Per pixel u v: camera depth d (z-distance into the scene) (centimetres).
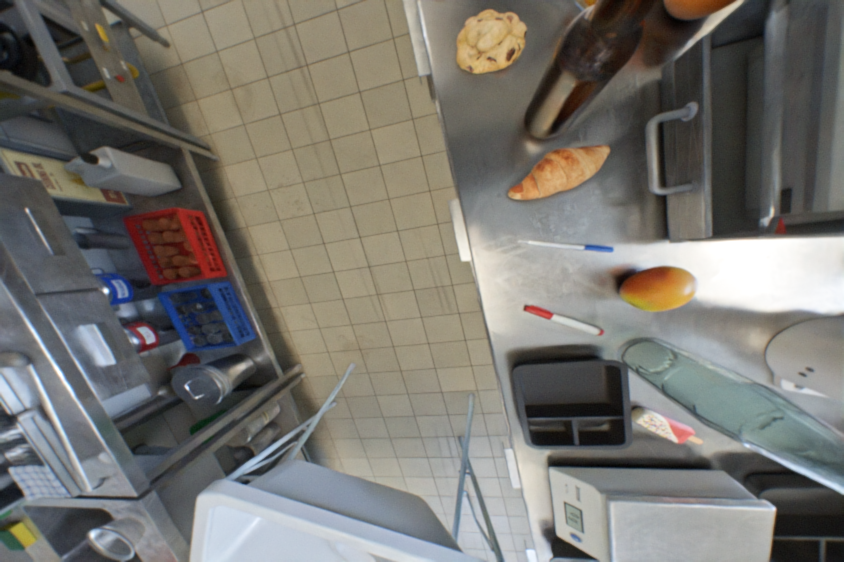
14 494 81.6
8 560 91.2
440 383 148.8
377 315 143.5
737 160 32.2
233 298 126.9
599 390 47.0
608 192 39.0
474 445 156.4
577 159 34.4
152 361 146.1
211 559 79.4
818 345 36.6
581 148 35.5
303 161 127.7
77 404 69.7
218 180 136.6
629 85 35.4
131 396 134.5
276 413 142.6
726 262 39.2
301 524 65.8
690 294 34.3
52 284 70.6
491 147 39.8
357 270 138.3
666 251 39.9
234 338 122.5
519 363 47.6
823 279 37.9
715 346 42.5
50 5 110.0
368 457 171.1
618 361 41.3
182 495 88.0
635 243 40.3
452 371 145.7
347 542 65.0
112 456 73.7
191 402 119.4
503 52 34.9
